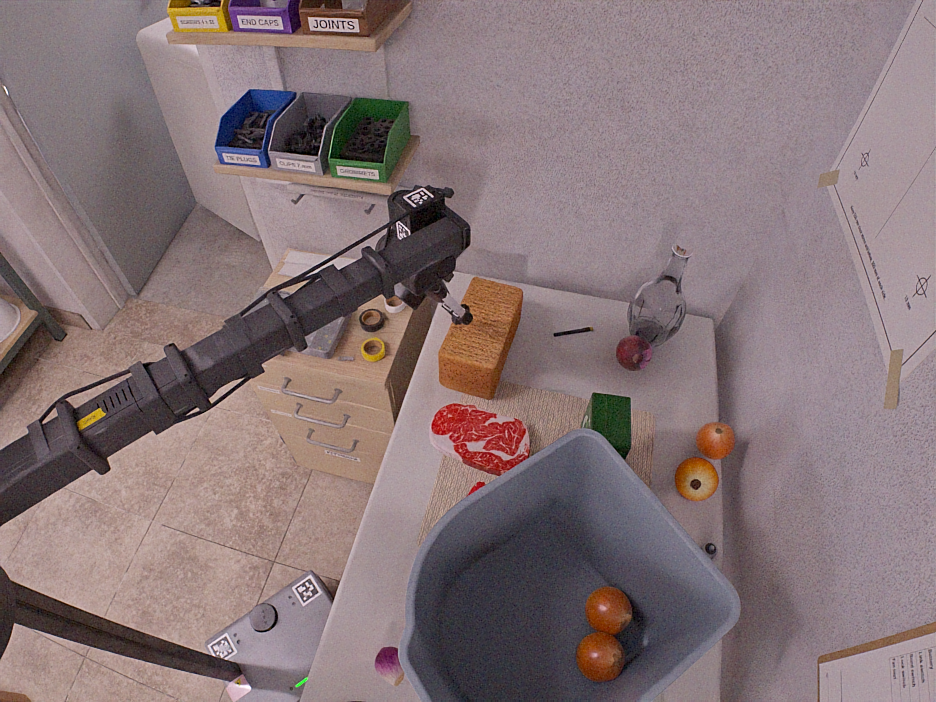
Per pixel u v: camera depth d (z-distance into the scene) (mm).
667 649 631
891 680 420
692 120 886
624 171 1000
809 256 830
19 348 1840
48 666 1308
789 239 920
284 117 953
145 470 1709
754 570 807
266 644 1259
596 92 892
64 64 1589
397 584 824
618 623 722
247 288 2224
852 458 611
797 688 594
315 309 539
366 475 1588
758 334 998
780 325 904
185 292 2210
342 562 1547
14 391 1888
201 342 506
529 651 758
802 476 727
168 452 1753
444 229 613
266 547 1567
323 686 729
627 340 1041
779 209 973
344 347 1161
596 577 823
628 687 584
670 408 1025
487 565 836
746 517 886
